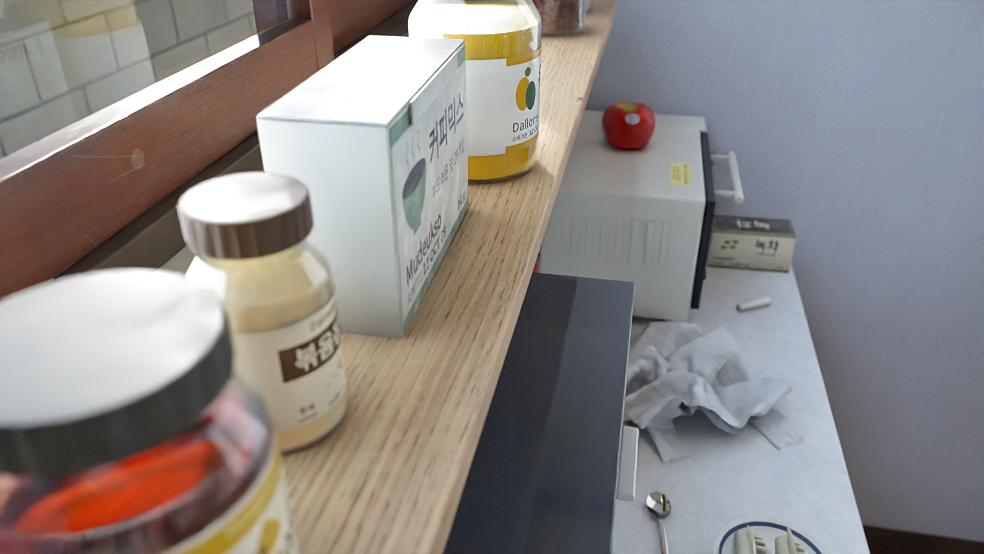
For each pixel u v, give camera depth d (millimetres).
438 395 374
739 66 1383
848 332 1602
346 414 362
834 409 1701
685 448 970
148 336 203
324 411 338
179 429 194
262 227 289
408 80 417
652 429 999
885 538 1846
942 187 1418
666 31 1378
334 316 332
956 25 1283
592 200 1125
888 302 1551
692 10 1352
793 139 1428
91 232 427
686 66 1401
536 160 641
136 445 185
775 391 997
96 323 208
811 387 1084
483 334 420
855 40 1324
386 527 303
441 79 438
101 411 177
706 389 989
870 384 1652
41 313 212
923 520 1804
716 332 1074
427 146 428
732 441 989
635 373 1018
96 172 426
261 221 288
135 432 184
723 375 1068
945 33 1292
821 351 1636
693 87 1417
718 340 1066
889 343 1596
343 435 350
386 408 366
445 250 496
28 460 178
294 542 254
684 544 846
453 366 395
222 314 212
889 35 1310
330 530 302
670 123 1374
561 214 1146
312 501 315
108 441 180
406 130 385
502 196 578
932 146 1386
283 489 240
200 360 195
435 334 420
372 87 406
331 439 347
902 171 1418
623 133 1229
